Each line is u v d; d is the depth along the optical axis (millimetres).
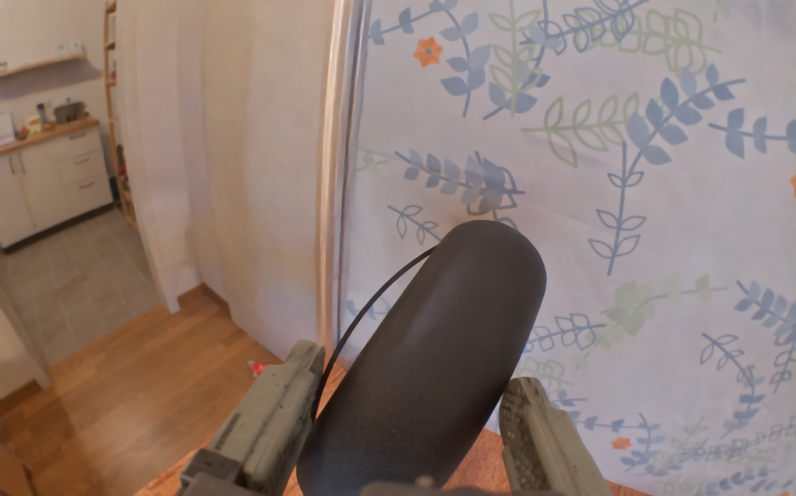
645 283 223
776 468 153
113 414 989
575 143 221
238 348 1484
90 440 845
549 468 75
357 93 299
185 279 1621
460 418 112
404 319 130
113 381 1125
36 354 958
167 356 1340
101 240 2053
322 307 427
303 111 817
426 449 106
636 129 190
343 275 406
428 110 277
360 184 350
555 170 238
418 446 106
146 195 1258
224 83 956
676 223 194
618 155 205
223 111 1011
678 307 210
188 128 1244
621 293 239
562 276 266
